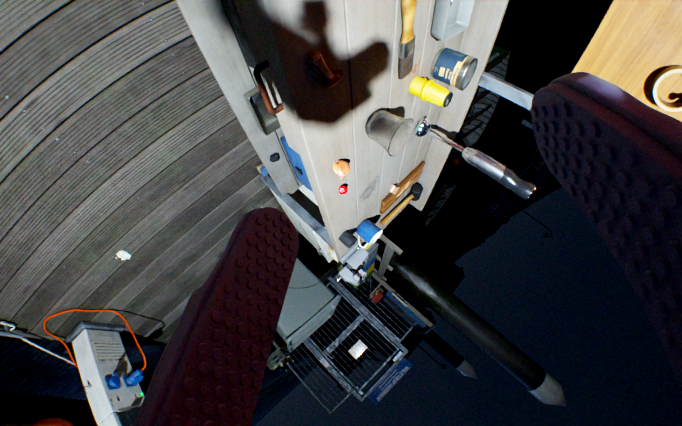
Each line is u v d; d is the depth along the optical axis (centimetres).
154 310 147.2
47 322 81.8
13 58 34.5
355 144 50.1
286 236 8.4
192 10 50.8
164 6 59.0
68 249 78.7
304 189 160.8
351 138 47.4
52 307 82.0
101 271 98.4
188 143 100.2
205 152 110.1
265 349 5.9
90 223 82.5
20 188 52.8
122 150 78.8
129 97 69.7
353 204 71.6
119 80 63.7
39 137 51.8
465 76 48.7
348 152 50.0
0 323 57.3
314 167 44.5
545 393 221.5
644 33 21.6
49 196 63.2
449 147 84.8
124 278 112.8
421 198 123.2
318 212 150.2
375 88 42.2
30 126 47.8
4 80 35.3
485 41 49.1
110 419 75.2
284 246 8.1
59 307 85.3
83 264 88.2
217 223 147.0
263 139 101.7
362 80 38.1
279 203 183.2
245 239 6.8
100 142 70.4
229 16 56.0
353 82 36.8
